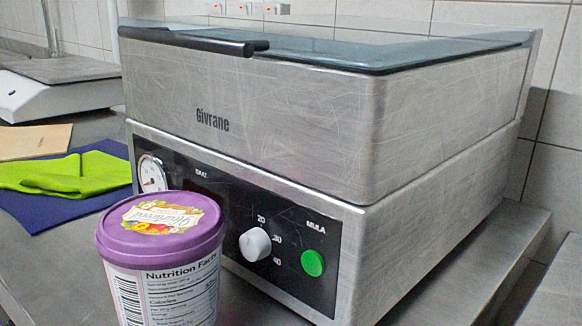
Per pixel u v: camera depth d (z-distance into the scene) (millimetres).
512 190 716
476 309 453
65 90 1030
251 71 368
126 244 341
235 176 420
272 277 421
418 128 354
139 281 351
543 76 643
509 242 581
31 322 421
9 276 481
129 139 549
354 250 343
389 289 404
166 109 473
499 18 662
